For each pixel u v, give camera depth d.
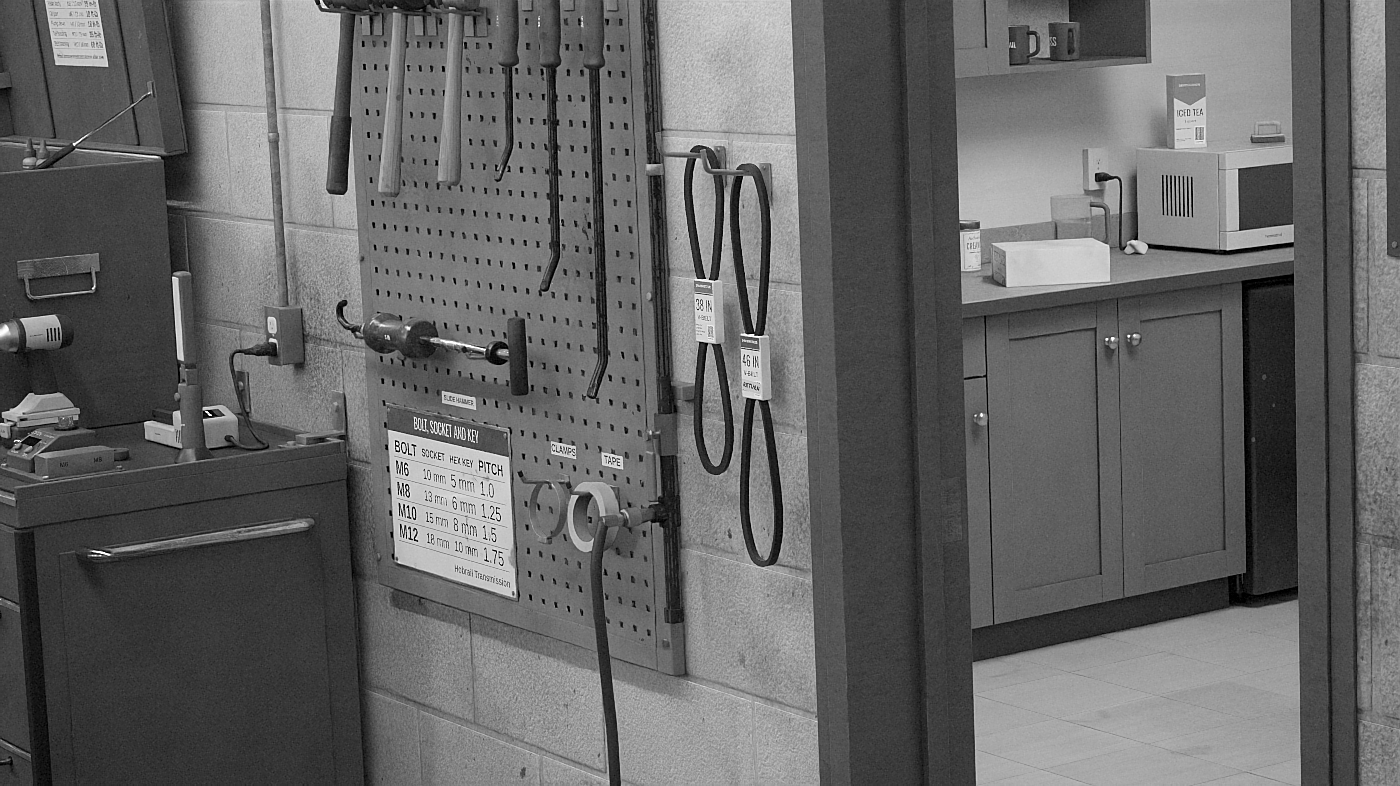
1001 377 7.511
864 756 4.300
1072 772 6.630
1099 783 6.538
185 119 5.850
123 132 5.994
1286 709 7.071
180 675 5.258
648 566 4.634
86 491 5.128
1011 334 7.515
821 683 4.328
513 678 5.065
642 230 4.538
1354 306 3.411
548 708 4.982
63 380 5.687
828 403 4.226
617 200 4.585
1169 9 8.476
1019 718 7.092
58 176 5.642
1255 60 8.676
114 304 5.729
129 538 5.184
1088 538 7.734
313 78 5.397
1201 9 8.542
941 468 4.326
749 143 4.332
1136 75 8.432
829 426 4.231
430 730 5.325
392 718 5.438
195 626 5.265
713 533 4.524
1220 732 6.899
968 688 4.394
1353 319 3.415
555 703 4.961
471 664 5.179
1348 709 3.481
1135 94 8.437
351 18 5.108
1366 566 3.444
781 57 4.243
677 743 4.673
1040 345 7.581
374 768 5.519
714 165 4.346
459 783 5.261
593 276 4.665
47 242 5.643
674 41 4.455
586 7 4.496
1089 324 7.654
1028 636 7.736
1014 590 7.603
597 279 4.560
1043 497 7.636
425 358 5.130
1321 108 3.401
